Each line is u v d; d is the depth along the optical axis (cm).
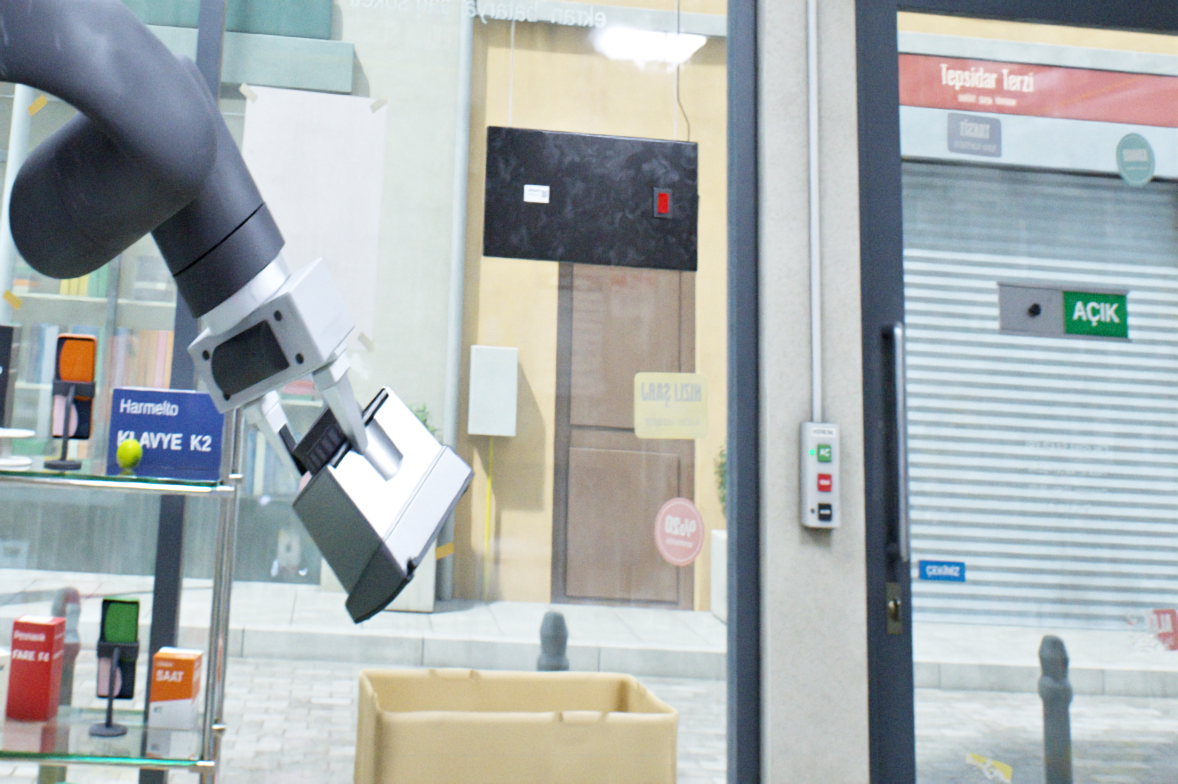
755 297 256.9
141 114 69.9
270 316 80.6
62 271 75.7
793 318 251.3
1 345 224.2
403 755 78.4
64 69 67.4
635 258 253.0
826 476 241.5
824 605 241.6
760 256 257.2
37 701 213.7
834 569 243.0
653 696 86.9
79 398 222.3
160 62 72.5
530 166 254.5
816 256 252.7
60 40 67.7
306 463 83.7
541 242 251.9
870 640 246.1
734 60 266.4
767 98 259.1
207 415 227.2
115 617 215.2
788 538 243.3
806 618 240.9
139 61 70.9
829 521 240.5
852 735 237.7
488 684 90.5
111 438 224.1
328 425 83.0
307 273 80.6
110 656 214.5
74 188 72.6
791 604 241.1
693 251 254.3
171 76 72.8
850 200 256.7
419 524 81.2
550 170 254.7
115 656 213.0
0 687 206.5
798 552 243.0
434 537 81.2
